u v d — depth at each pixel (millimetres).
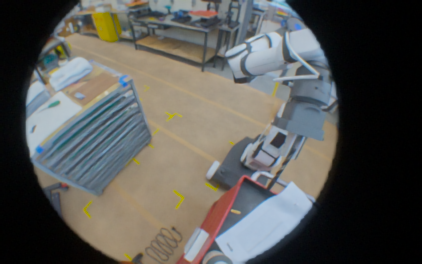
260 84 2419
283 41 274
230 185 1184
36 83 871
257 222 470
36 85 847
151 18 2519
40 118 752
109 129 1078
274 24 5273
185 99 2185
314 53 220
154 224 1148
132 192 1328
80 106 811
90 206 1224
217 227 442
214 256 342
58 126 710
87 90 907
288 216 464
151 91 2327
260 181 1212
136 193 1322
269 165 862
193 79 2528
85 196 1283
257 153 885
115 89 912
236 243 429
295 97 279
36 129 696
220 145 1653
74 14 3908
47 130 691
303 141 271
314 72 220
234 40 2538
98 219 1153
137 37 3501
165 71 2719
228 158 1371
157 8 3034
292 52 239
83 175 1036
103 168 1212
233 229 461
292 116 263
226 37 2588
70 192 1297
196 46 3009
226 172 1240
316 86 229
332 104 460
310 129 254
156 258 968
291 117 265
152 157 1570
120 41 3876
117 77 999
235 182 1199
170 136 1746
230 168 1305
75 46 3968
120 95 998
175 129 1815
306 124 257
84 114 792
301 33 238
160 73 2676
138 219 1172
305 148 1580
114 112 1050
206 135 1747
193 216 1189
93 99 849
